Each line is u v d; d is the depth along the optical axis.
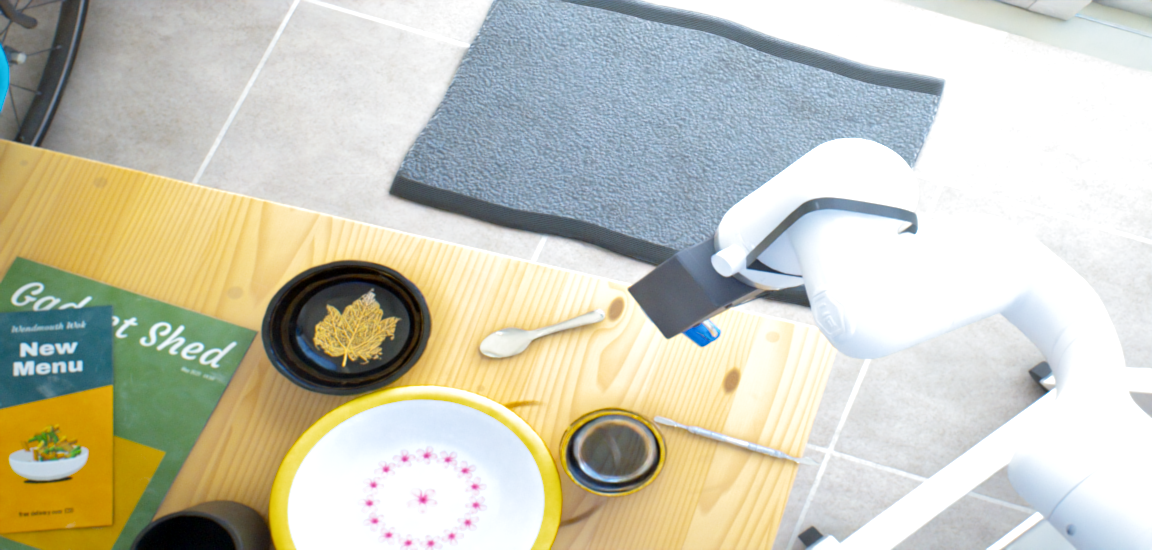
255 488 1.342
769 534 1.348
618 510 1.348
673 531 1.345
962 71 2.232
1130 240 2.172
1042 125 2.214
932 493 1.867
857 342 0.939
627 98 2.195
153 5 2.212
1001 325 2.131
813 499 2.057
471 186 2.151
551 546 1.295
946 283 0.953
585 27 2.222
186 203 1.408
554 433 1.364
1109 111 2.223
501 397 1.371
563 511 1.346
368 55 2.203
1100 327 0.936
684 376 1.383
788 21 2.242
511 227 2.137
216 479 1.342
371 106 2.183
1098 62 2.243
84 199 1.406
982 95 2.223
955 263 0.963
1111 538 0.835
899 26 2.247
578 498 1.350
